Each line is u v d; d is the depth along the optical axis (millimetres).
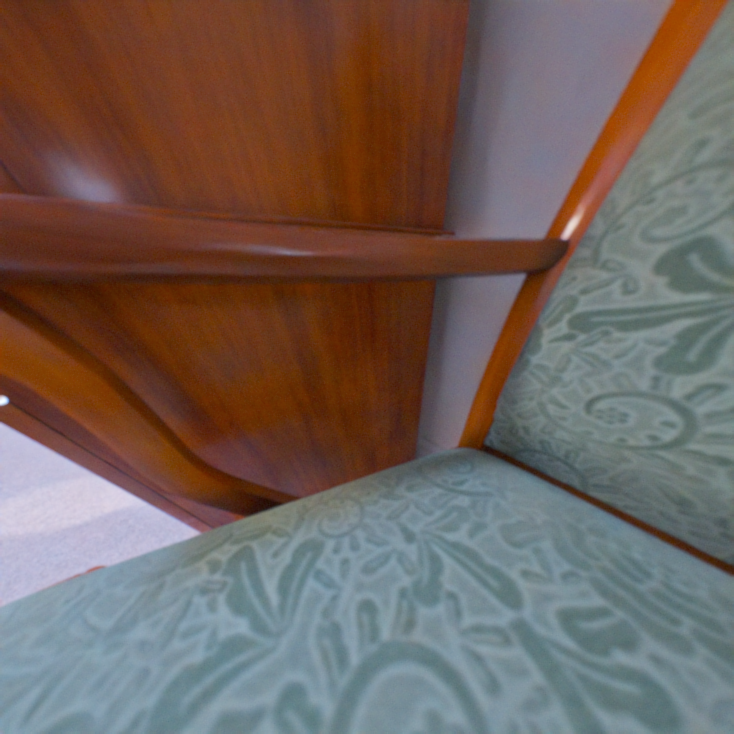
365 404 379
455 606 88
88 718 72
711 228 90
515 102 226
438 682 71
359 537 121
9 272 78
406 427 494
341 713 67
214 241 89
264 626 88
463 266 129
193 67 131
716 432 101
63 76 114
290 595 98
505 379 191
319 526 133
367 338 304
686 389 104
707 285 94
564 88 199
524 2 196
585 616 83
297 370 277
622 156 115
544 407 159
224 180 161
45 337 98
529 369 163
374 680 72
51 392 105
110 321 171
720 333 94
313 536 126
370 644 80
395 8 157
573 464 173
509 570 98
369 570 104
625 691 66
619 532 120
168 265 89
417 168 220
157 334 190
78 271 83
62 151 125
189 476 163
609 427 131
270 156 166
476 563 102
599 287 122
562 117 207
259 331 229
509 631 80
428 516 129
